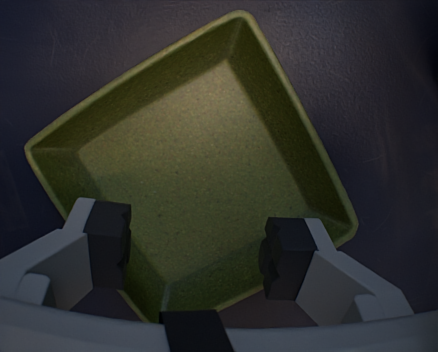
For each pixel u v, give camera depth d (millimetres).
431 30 128
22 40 116
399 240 148
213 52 114
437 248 152
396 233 147
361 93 133
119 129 122
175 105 122
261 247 102
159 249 132
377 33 127
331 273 79
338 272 78
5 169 127
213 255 134
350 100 133
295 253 84
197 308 125
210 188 129
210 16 120
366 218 144
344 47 127
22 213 132
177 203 129
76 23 116
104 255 80
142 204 128
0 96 120
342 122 134
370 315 63
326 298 81
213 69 120
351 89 132
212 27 103
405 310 64
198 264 135
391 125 137
